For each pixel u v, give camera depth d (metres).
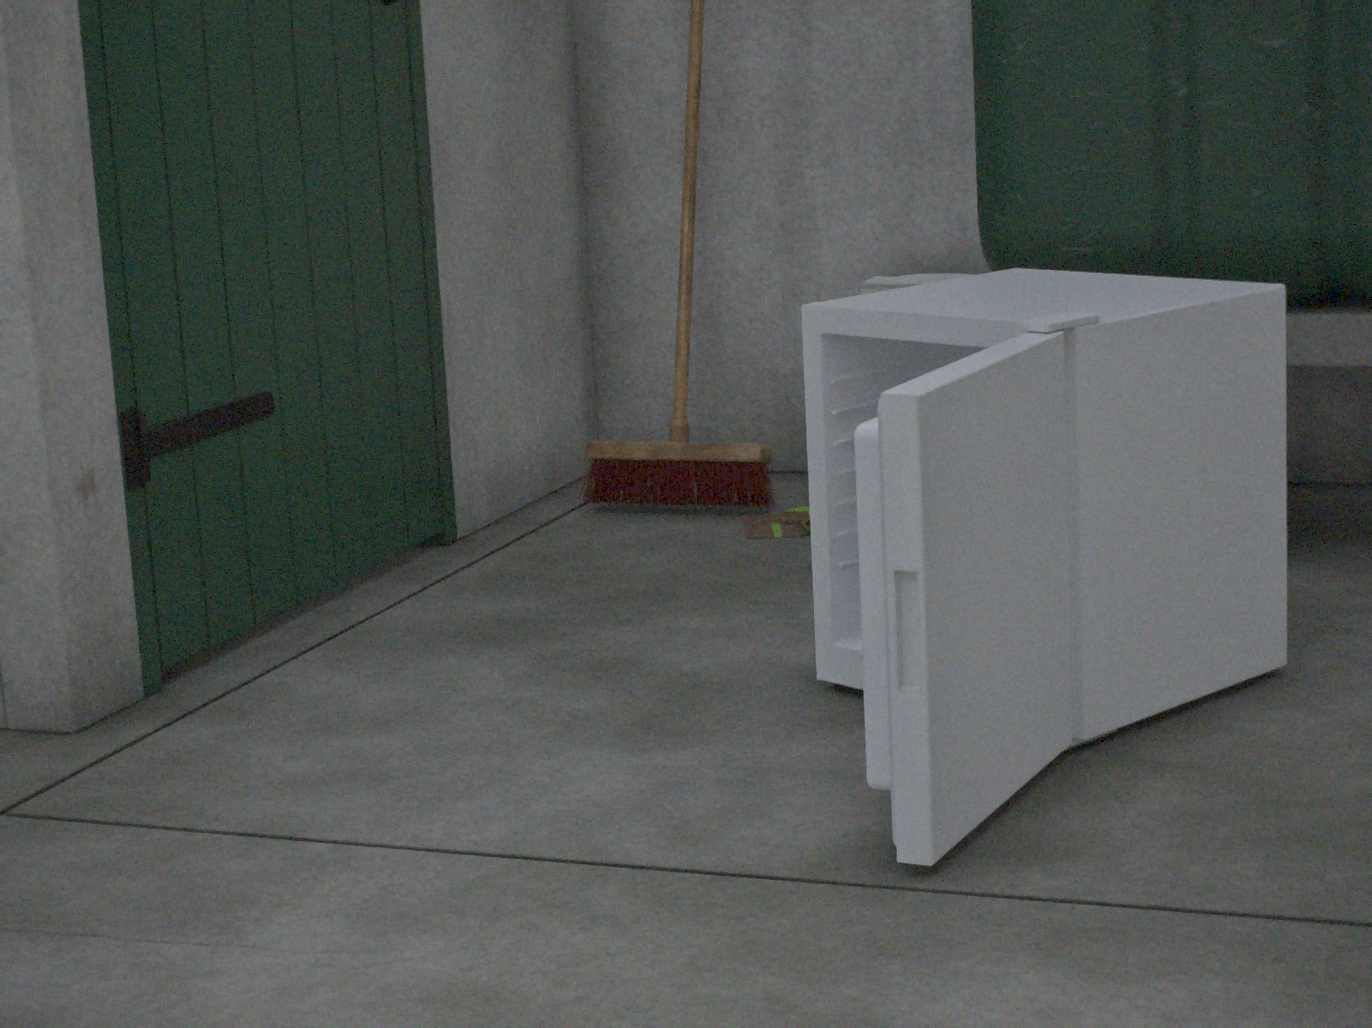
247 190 3.417
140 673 3.198
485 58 4.100
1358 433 4.103
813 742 2.883
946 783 2.439
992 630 2.533
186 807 2.764
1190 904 2.325
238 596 3.422
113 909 2.459
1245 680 3.037
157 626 3.241
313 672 3.299
